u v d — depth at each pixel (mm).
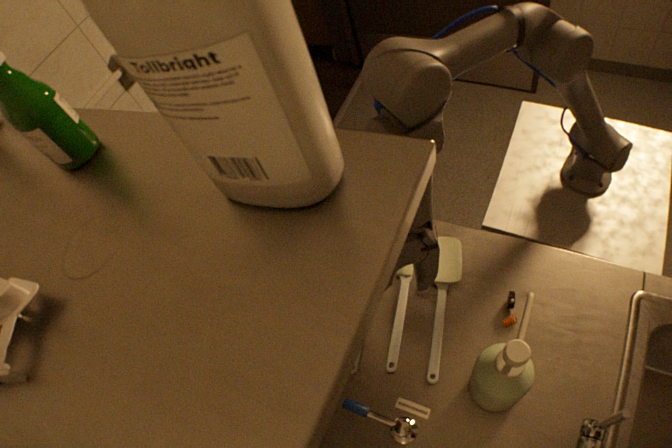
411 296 675
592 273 599
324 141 233
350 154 282
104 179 358
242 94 186
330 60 2528
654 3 1472
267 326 238
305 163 232
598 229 694
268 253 262
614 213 697
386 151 274
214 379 231
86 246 321
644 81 1772
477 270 662
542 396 542
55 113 331
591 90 494
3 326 282
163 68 180
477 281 653
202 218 294
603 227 692
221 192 290
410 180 257
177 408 229
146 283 281
